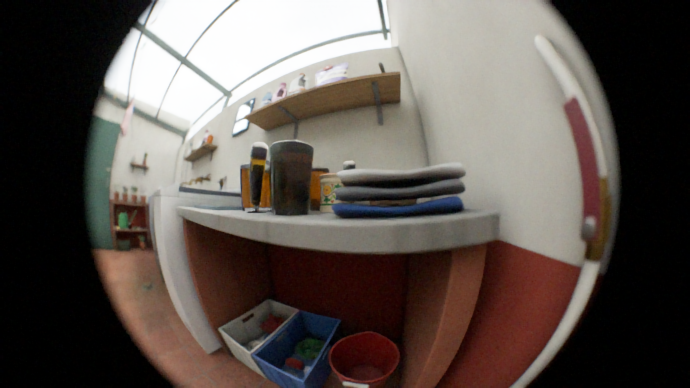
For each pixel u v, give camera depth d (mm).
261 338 517
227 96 1325
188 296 298
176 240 341
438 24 210
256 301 637
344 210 210
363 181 214
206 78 948
